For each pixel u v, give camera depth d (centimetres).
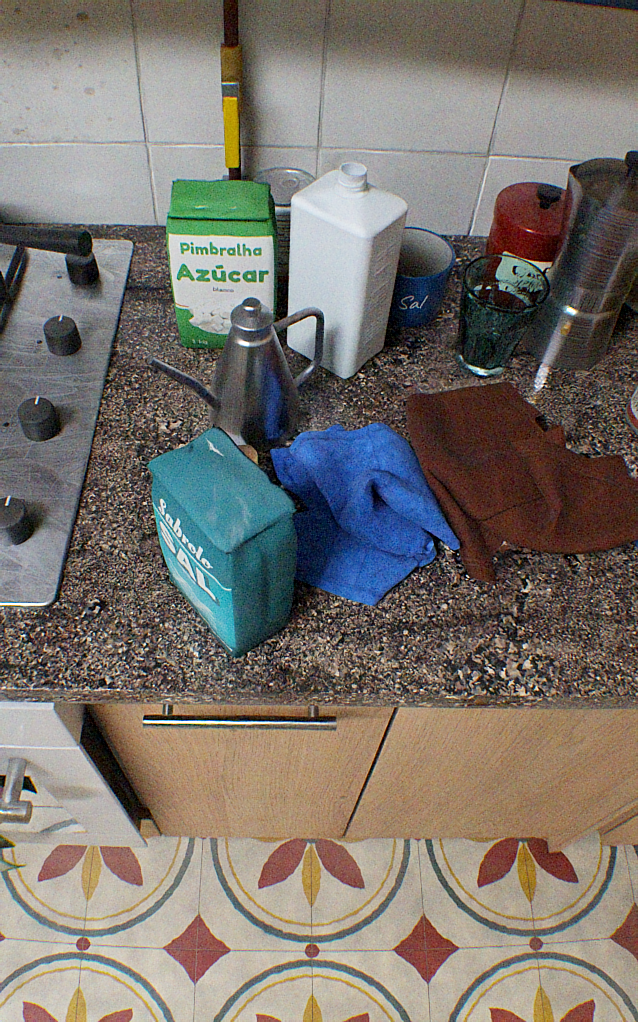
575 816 110.3
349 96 80.9
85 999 117.4
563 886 131.4
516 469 68.8
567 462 69.1
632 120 82.3
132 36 75.2
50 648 58.9
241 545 46.6
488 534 66.8
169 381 77.1
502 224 78.6
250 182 70.4
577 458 69.9
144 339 80.8
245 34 75.3
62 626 60.1
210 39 75.7
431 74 78.8
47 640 59.3
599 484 69.4
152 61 77.5
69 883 128.7
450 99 81.1
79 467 69.1
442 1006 119.0
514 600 63.1
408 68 78.3
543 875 132.5
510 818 110.3
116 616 60.8
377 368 79.5
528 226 76.9
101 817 91.3
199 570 50.8
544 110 81.8
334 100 81.3
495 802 102.0
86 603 61.4
